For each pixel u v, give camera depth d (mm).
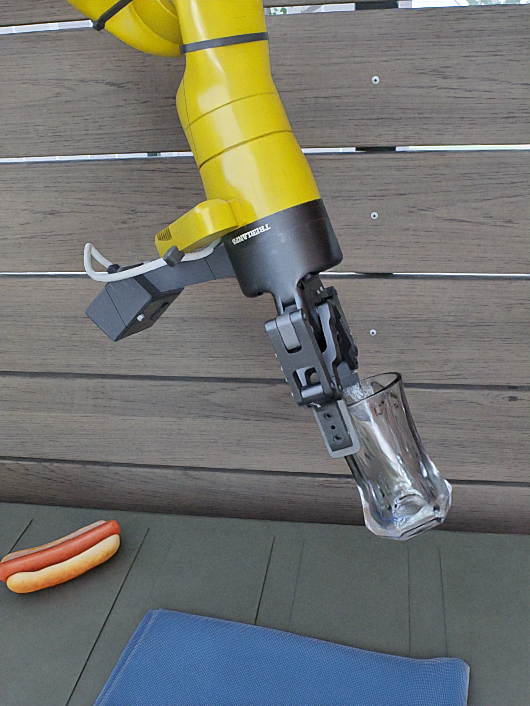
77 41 643
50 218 727
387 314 716
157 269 496
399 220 671
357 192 665
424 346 725
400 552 718
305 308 448
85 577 708
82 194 710
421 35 596
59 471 881
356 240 687
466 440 767
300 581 688
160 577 703
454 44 595
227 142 443
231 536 755
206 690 574
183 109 455
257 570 705
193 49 428
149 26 459
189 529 771
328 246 459
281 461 819
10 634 643
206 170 459
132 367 794
